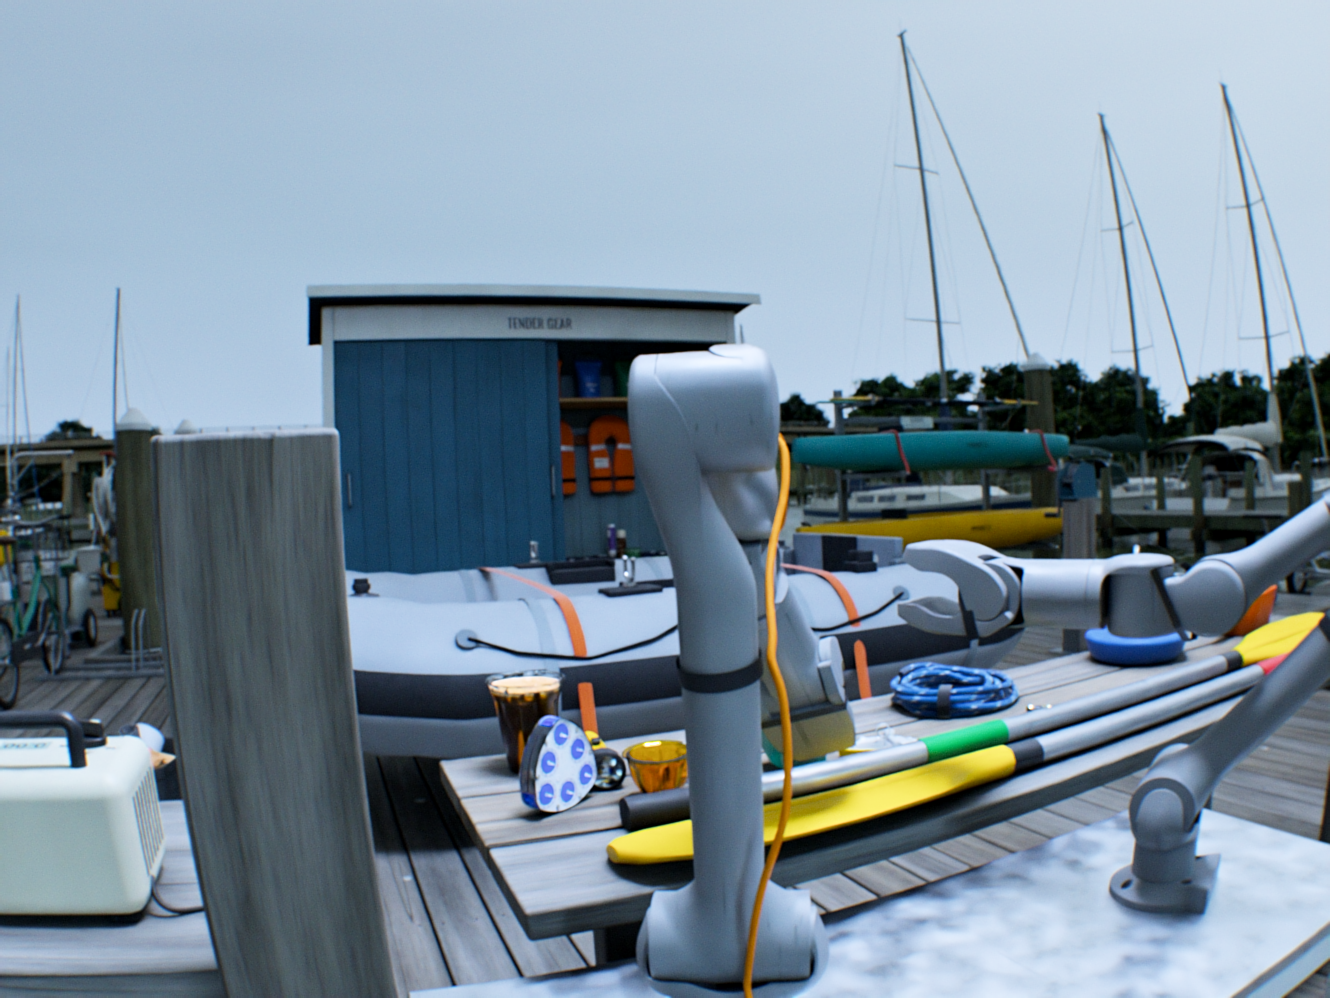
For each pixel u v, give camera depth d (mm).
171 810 982
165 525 558
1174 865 687
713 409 447
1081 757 955
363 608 2220
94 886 647
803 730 813
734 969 528
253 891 575
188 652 563
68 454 11322
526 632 2249
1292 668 628
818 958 531
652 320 5730
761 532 676
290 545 592
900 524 6482
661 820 862
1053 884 778
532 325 5439
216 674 570
